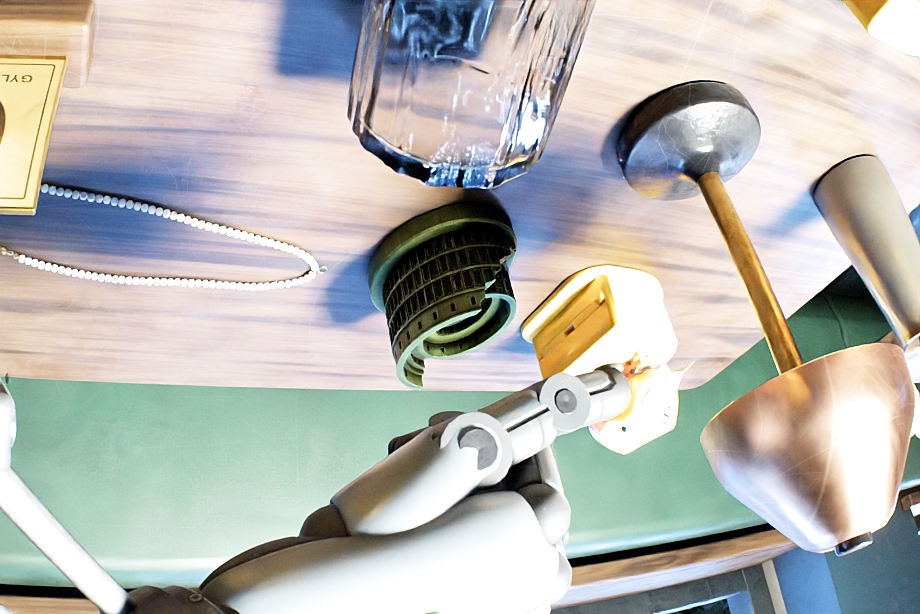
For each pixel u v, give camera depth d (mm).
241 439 755
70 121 304
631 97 364
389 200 401
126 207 362
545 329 544
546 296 519
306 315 483
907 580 1192
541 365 544
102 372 496
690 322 600
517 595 202
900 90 384
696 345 643
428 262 411
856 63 360
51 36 242
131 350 479
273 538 728
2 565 604
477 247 407
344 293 470
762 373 1114
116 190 350
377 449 813
